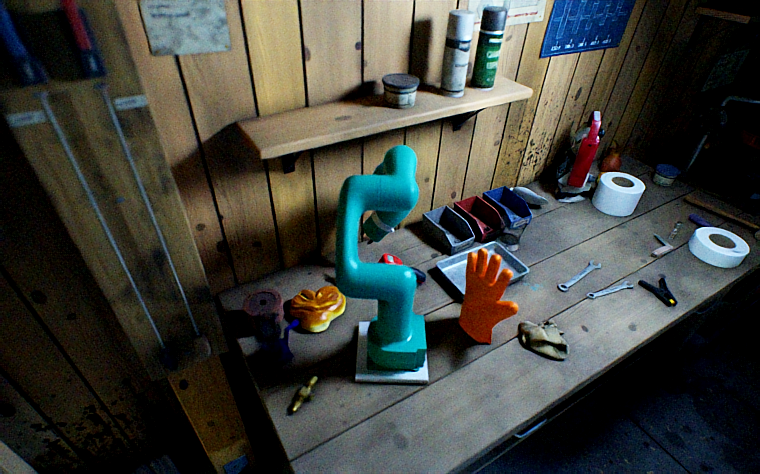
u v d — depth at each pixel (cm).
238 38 90.3
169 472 163.9
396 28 107.8
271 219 121.4
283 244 128.9
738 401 199.7
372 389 102.8
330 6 96.3
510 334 117.0
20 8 58.9
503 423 97.3
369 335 103.6
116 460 144.8
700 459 178.3
